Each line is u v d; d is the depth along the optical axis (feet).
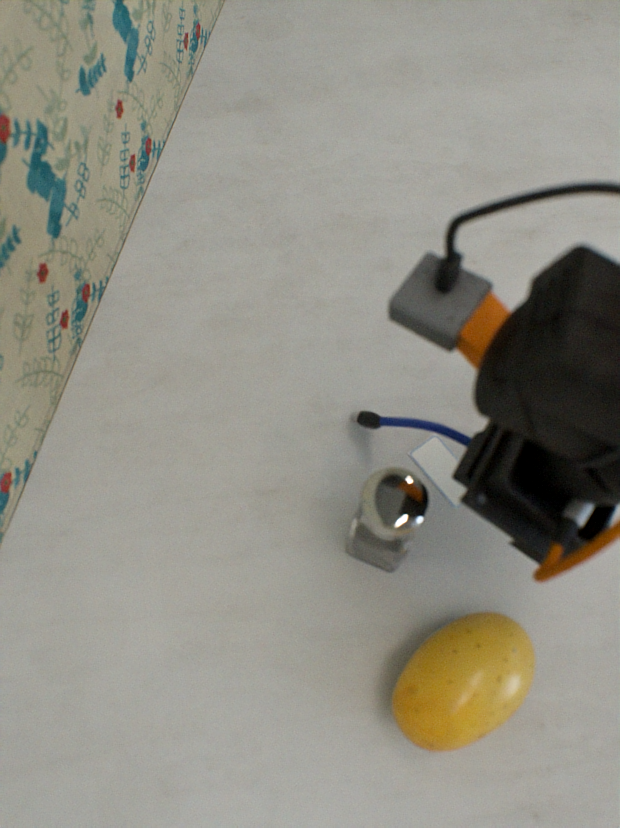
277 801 1.285
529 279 1.817
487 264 1.837
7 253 1.304
